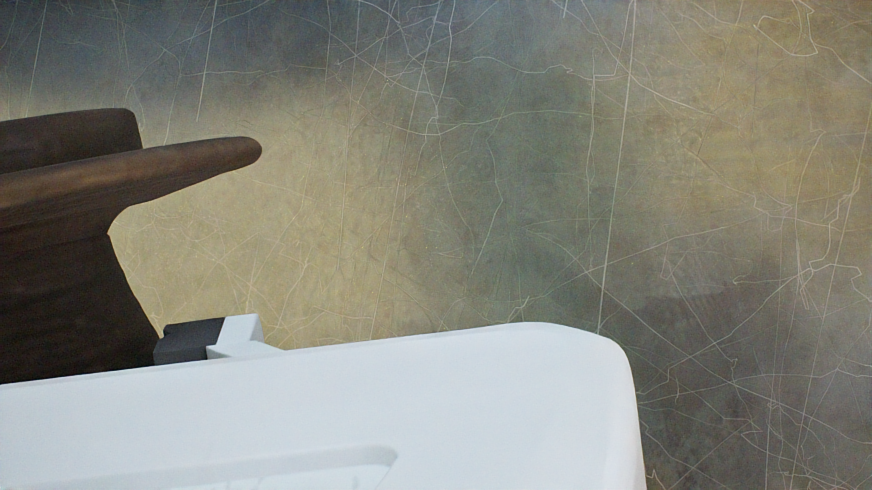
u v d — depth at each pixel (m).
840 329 0.400
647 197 0.425
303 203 0.474
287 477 0.186
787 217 0.407
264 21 0.483
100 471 0.188
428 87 0.456
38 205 0.242
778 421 0.406
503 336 0.214
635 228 0.426
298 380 0.208
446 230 0.452
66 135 0.260
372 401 0.198
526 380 0.198
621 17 0.430
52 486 0.187
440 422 0.189
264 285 0.479
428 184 0.455
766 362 0.408
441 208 0.453
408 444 0.184
